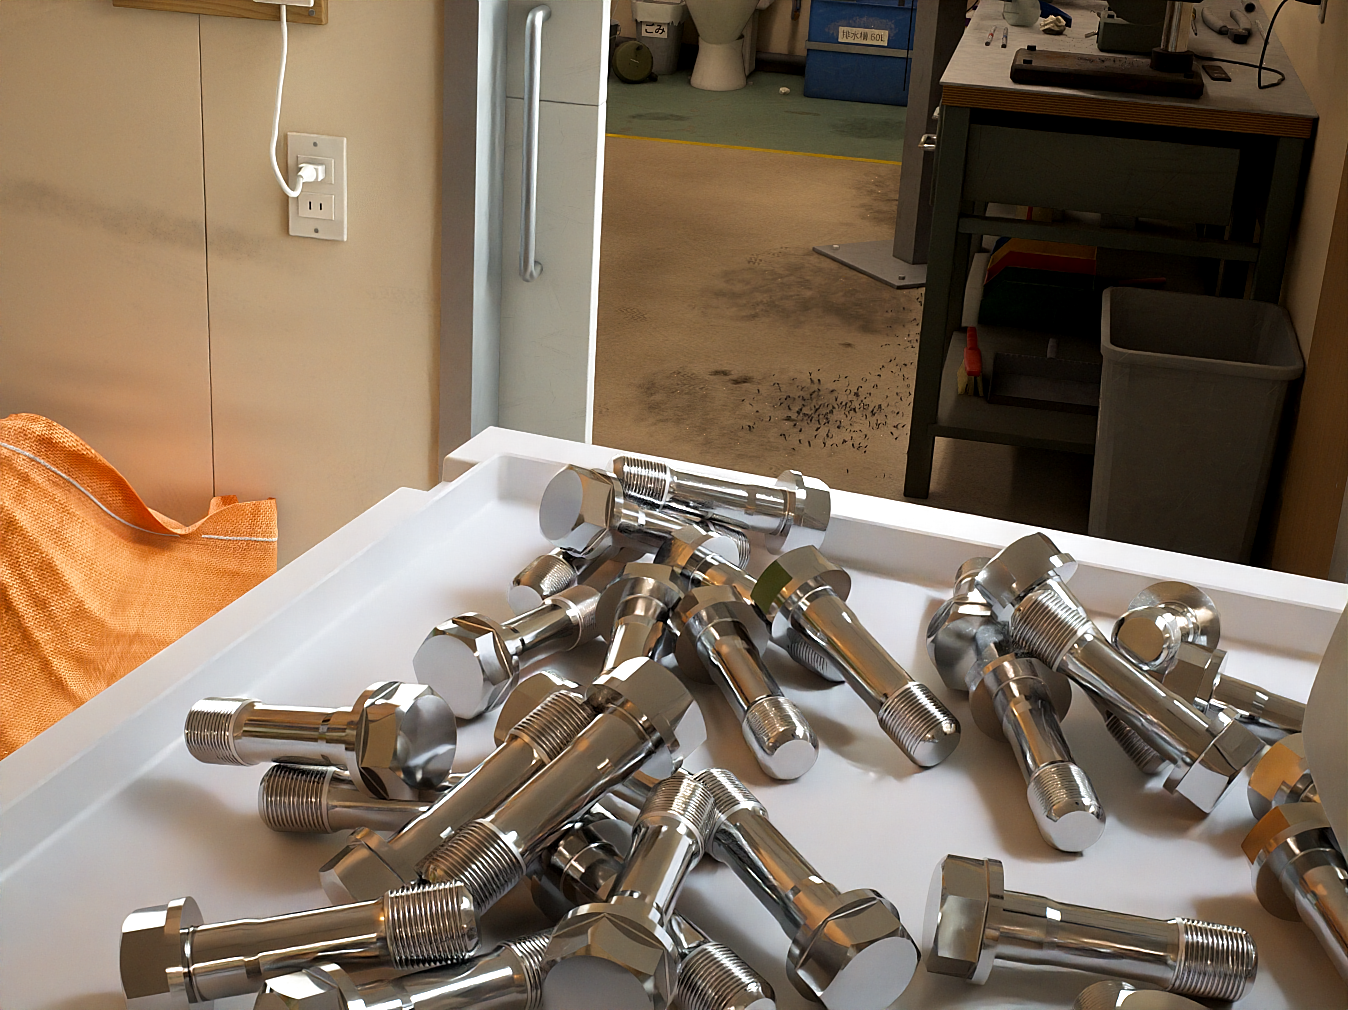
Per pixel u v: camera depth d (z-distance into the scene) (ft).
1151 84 12.329
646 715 1.379
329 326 7.698
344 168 7.434
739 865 1.403
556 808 1.361
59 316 7.923
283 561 8.111
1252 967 1.355
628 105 25.923
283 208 7.564
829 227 20.392
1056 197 12.775
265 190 7.553
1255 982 1.406
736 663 1.703
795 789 1.622
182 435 8.000
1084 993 1.309
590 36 7.462
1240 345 12.451
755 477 2.127
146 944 1.249
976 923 1.346
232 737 1.507
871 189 22.132
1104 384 11.468
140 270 7.779
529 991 1.288
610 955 1.214
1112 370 11.341
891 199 21.729
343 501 7.957
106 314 7.877
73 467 7.240
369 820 1.485
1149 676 1.630
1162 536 11.638
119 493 7.397
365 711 1.431
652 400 15.037
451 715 1.467
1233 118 12.143
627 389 15.245
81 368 7.986
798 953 1.314
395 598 1.919
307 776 1.497
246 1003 1.320
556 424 8.051
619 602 1.802
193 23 7.376
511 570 1.996
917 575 2.030
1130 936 1.361
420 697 1.436
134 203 7.683
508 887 1.345
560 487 1.885
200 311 7.788
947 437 13.238
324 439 7.876
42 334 7.968
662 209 20.717
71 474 7.250
